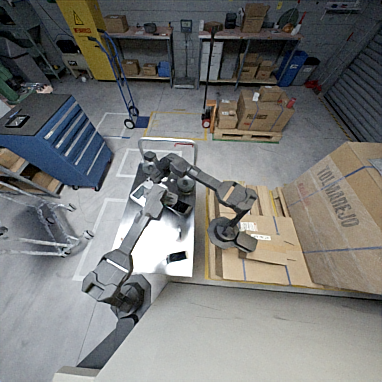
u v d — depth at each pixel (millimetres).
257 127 2216
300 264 1049
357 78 2443
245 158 2172
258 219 1225
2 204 1787
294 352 368
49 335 1181
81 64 3206
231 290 1146
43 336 1178
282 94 2155
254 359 327
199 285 1257
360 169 923
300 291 1330
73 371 479
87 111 2805
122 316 568
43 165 1397
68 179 1633
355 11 2466
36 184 1547
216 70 2915
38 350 1137
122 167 2086
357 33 2532
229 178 1984
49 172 1516
